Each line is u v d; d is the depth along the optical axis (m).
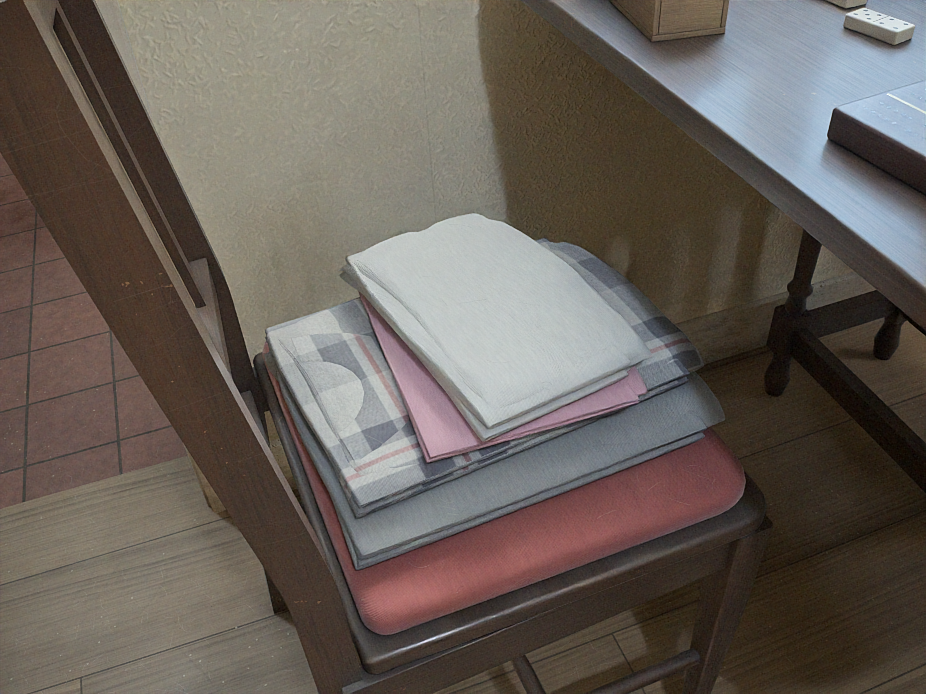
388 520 0.662
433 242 0.801
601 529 0.681
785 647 1.070
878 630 1.079
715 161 1.217
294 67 0.925
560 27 0.733
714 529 0.710
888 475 1.267
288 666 1.086
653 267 1.304
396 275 0.762
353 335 0.777
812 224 0.486
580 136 1.110
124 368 1.538
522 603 0.668
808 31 0.663
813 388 1.413
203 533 1.252
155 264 0.374
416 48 0.960
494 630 0.669
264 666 1.088
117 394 1.487
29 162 0.326
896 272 0.432
